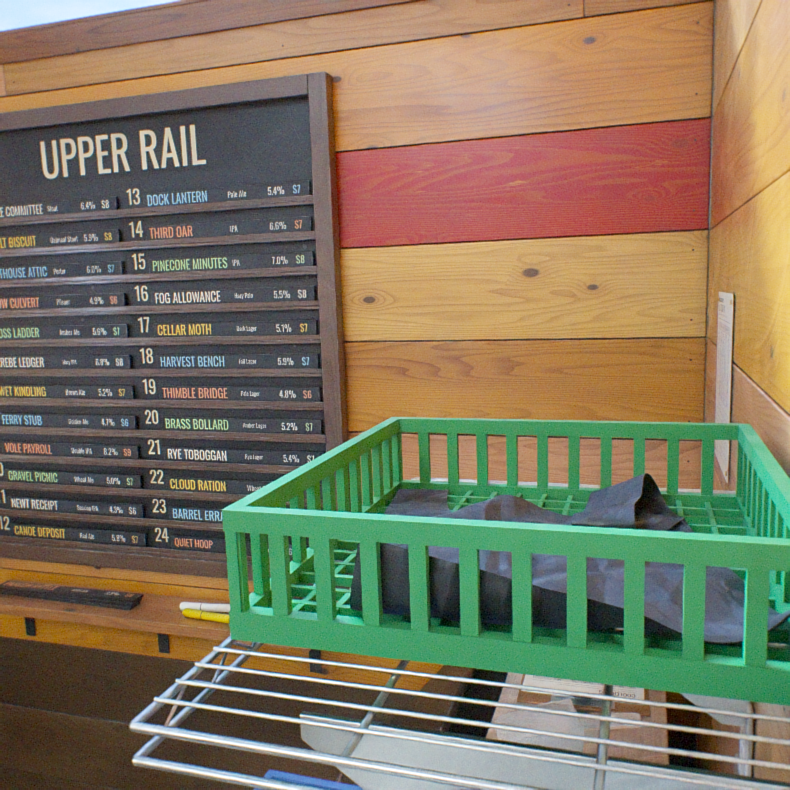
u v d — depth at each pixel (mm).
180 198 1888
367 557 532
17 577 2269
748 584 458
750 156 967
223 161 1852
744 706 888
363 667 527
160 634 2132
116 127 1927
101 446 2074
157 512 2066
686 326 1605
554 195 1647
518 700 1381
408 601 539
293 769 2075
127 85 1914
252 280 1877
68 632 2242
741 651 501
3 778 2414
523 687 493
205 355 1934
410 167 1732
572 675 498
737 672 466
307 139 1780
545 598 509
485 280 1717
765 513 646
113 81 1927
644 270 1613
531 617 505
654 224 1595
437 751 499
